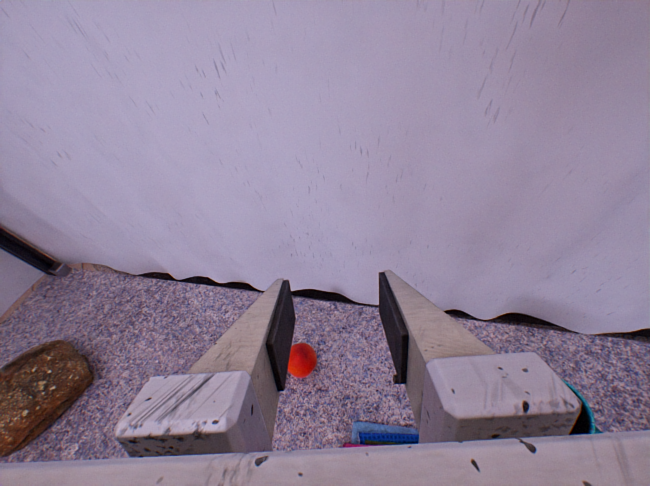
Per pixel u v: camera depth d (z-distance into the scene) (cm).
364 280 47.0
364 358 47.9
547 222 29.7
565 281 39.7
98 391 49.1
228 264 56.0
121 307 60.1
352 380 45.9
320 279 53.4
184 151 31.0
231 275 59.6
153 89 25.5
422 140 25.6
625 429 38.0
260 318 7.4
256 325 7.1
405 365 7.0
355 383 45.5
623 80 19.0
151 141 31.9
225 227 41.8
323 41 20.4
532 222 30.6
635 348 44.2
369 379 45.7
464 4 17.7
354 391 44.8
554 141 23.1
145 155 34.9
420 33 18.8
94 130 31.7
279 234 43.0
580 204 26.6
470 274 41.1
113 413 46.5
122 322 57.7
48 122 33.0
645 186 25.3
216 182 34.3
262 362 6.4
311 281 55.2
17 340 57.6
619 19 16.4
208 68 24.0
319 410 43.6
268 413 6.5
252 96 25.8
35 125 33.2
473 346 5.7
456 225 32.3
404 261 42.5
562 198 27.0
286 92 24.7
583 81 19.3
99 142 33.0
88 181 40.2
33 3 22.7
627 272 34.3
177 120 27.8
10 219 56.5
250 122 28.1
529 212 29.9
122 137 32.8
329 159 29.2
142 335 55.3
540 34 17.3
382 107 23.0
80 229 52.0
